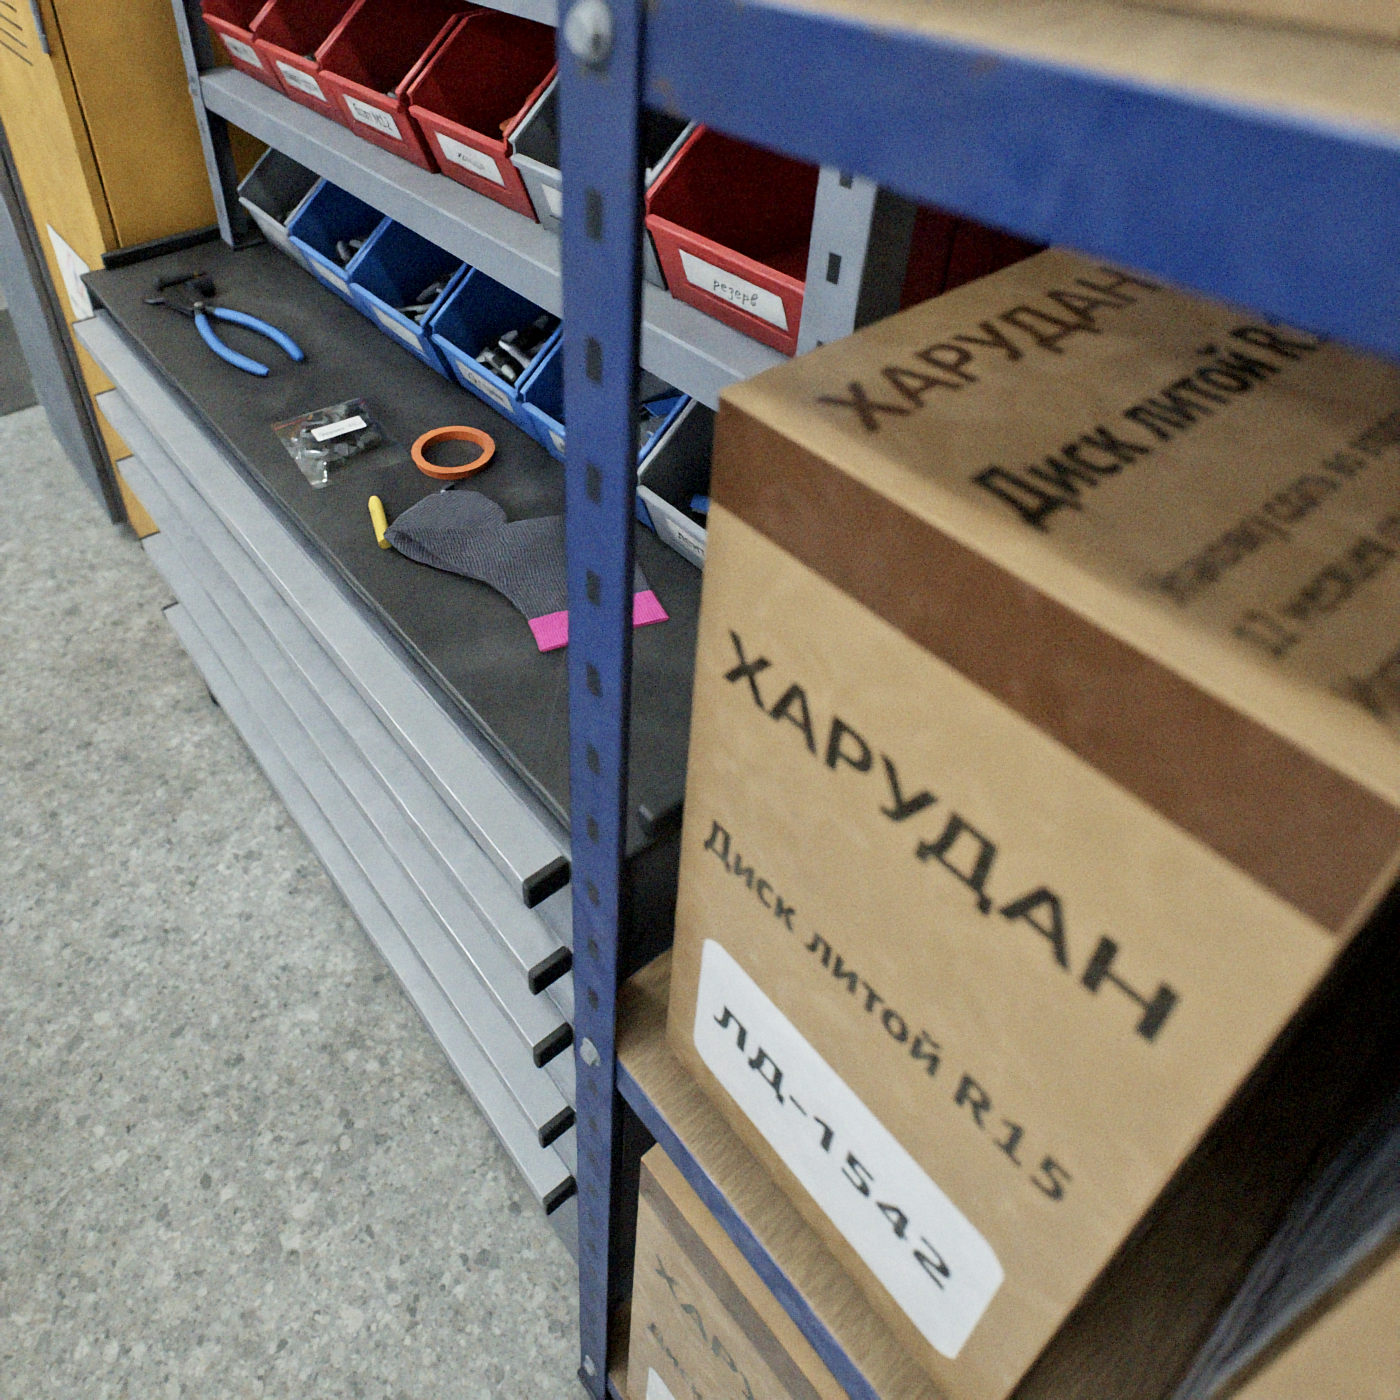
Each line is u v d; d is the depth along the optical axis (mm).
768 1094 504
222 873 1432
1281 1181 529
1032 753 288
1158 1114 297
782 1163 519
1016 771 295
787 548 345
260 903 1394
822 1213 501
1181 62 183
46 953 1345
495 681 710
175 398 1096
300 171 1307
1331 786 222
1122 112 185
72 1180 1133
